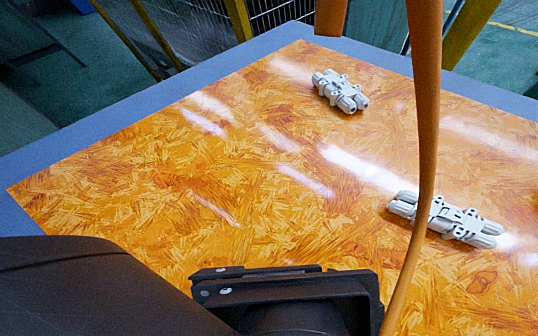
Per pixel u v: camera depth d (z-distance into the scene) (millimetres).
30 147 265
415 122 256
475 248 190
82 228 212
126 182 234
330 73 272
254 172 234
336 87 258
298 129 258
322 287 93
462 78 290
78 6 2335
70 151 259
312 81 281
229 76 306
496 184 217
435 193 215
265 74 305
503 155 231
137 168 242
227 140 255
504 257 186
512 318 166
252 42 345
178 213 215
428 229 199
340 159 237
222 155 245
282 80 298
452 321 167
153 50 1248
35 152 261
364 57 318
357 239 197
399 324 167
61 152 259
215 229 207
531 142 238
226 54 334
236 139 255
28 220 221
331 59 314
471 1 786
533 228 196
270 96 285
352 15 872
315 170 232
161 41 1025
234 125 265
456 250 190
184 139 258
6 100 1225
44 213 221
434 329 165
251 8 1217
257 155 243
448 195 213
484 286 177
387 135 249
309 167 234
